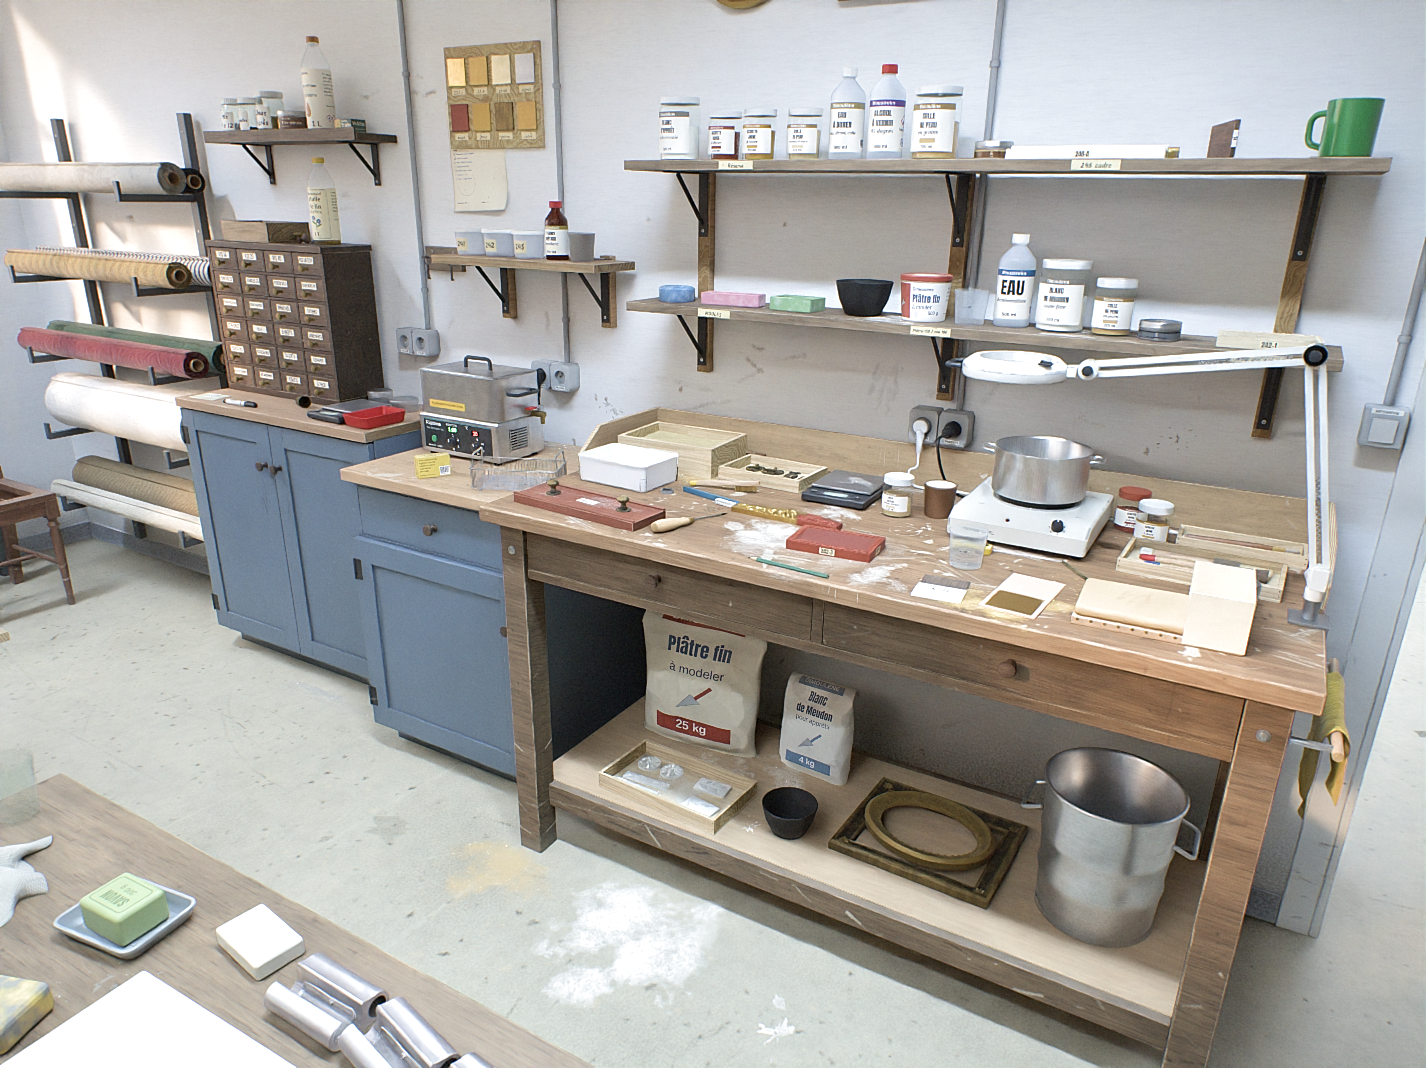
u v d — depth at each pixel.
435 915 2.168
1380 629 1.904
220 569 3.300
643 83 2.388
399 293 3.022
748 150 2.115
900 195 2.148
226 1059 0.876
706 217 2.371
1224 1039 1.882
